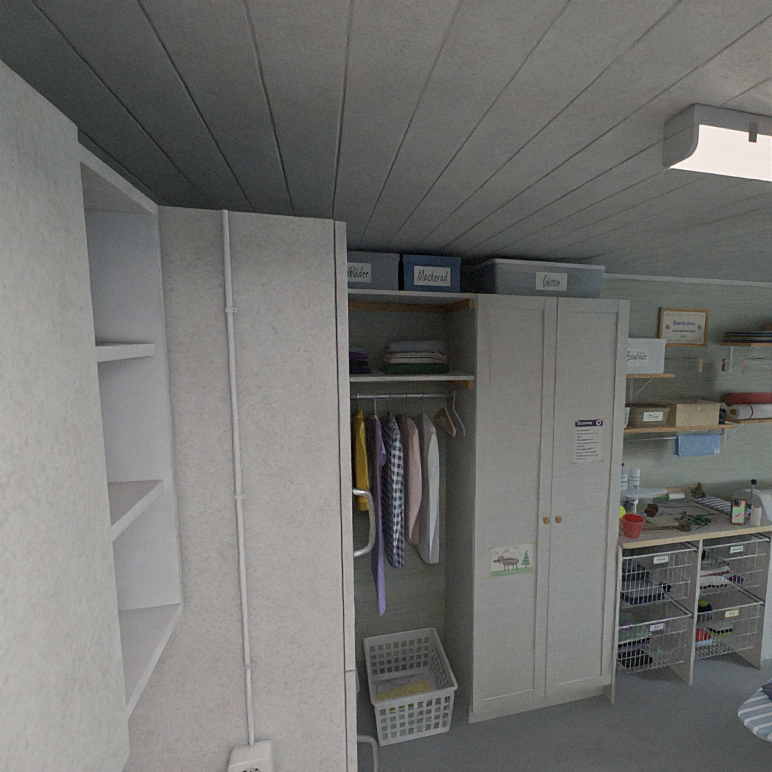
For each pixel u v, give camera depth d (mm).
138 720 854
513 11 617
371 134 1001
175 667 860
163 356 777
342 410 890
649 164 1149
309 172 1240
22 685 362
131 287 754
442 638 3022
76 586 443
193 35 677
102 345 610
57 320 424
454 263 2285
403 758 2341
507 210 1583
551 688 2599
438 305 2735
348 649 949
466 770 2281
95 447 487
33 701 374
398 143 1045
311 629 921
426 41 683
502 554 2426
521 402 2355
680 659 2928
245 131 995
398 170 1216
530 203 1497
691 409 3069
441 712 2465
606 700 2736
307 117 927
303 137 1021
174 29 664
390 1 603
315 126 966
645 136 991
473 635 2432
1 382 347
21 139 379
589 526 2552
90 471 476
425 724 2452
